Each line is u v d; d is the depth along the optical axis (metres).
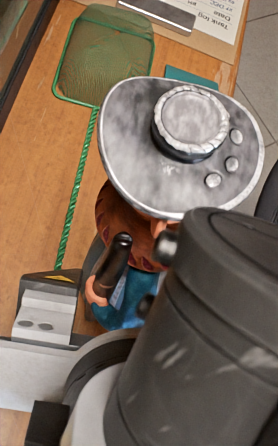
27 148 0.492
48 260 0.461
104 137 0.170
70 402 0.158
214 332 0.071
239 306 0.066
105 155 0.170
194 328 0.074
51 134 0.504
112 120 0.171
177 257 0.080
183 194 0.170
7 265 0.449
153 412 0.078
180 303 0.078
